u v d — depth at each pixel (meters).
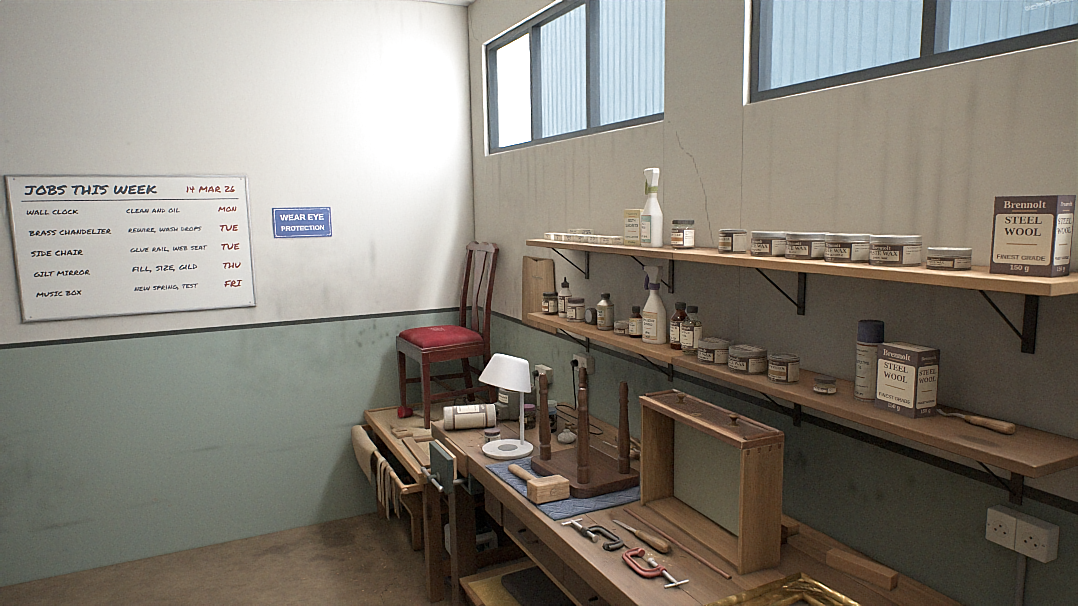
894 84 1.662
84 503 3.521
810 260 1.722
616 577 1.737
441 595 3.213
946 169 1.564
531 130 3.488
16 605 3.247
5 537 3.394
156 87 3.441
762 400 2.139
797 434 2.022
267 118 3.671
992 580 1.541
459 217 4.183
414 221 4.070
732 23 2.132
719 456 1.955
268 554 3.685
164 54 3.439
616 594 1.702
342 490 4.075
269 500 3.906
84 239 3.377
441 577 3.203
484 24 3.855
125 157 3.421
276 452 3.891
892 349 1.549
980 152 1.494
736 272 2.201
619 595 1.689
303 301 3.858
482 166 4.042
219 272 3.648
